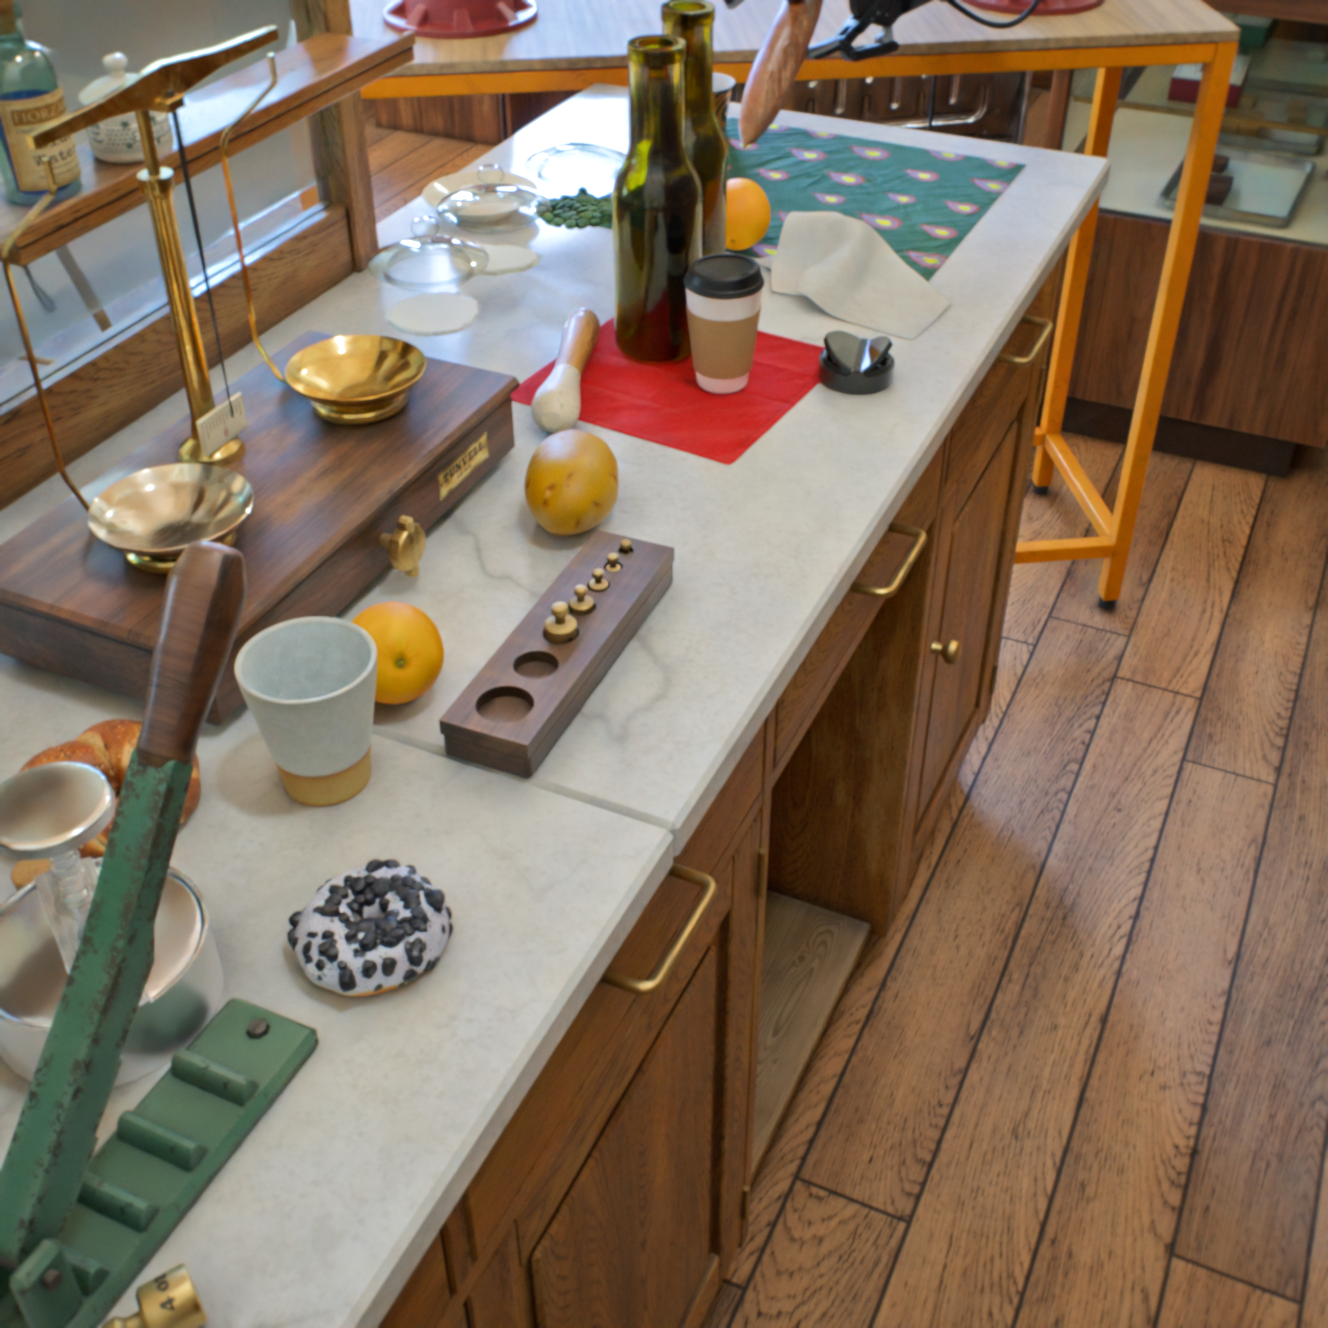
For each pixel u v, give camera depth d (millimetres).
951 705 1946
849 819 1834
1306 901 2104
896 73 2042
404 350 1183
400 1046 786
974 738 2373
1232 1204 1741
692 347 1311
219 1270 689
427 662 965
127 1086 767
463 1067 775
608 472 1135
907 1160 1788
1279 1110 1839
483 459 1192
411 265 1542
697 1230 1397
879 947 2043
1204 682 2479
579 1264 1088
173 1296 651
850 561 1133
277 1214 711
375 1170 729
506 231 1609
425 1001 809
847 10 2137
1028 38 2034
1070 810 2247
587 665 985
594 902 863
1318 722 2400
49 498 1201
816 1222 1726
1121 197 2874
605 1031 1000
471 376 1203
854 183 1707
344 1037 790
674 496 1199
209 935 793
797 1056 1760
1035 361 1851
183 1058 753
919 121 3619
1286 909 2093
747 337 1291
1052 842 2195
